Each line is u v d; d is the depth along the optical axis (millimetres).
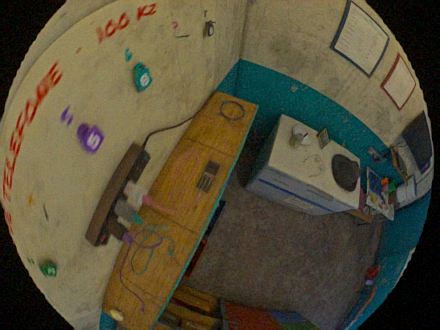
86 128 173
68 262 166
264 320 795
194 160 561
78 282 184
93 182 243
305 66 735
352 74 556
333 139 1111
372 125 713
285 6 439
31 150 85
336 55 534
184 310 766
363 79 519
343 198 848
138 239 439
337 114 886
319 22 418
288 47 682
